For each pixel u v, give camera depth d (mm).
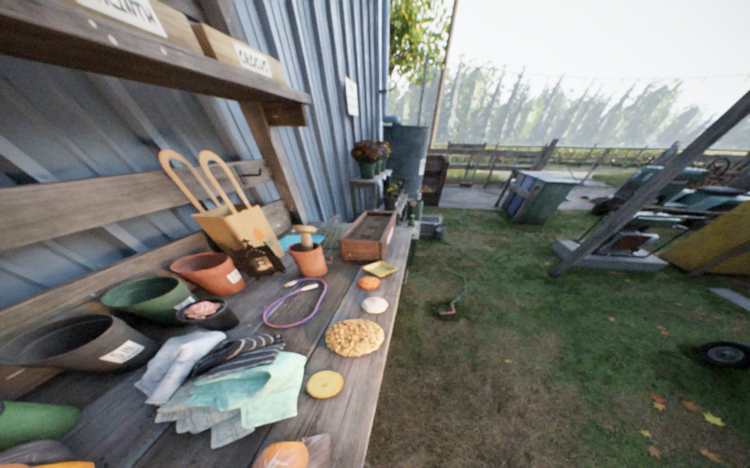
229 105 652
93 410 307
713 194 3163
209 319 378
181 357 306
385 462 901
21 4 185
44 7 196
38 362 261
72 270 406
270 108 619
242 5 644
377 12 1793
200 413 286
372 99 2003
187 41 323
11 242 292
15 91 320
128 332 335
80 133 388
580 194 5665
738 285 2066
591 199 5184
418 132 2086
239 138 711
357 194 2115
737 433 1014
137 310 367
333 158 1441
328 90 1177
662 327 1591
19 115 328
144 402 318
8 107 319
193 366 321
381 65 1997
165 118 506
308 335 431
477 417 1056
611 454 937
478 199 4990
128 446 273
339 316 478
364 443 279
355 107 1535
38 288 372
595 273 2217
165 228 541
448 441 968
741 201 2984
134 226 485
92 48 246
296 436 285
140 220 493
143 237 504
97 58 278
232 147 671
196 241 540
